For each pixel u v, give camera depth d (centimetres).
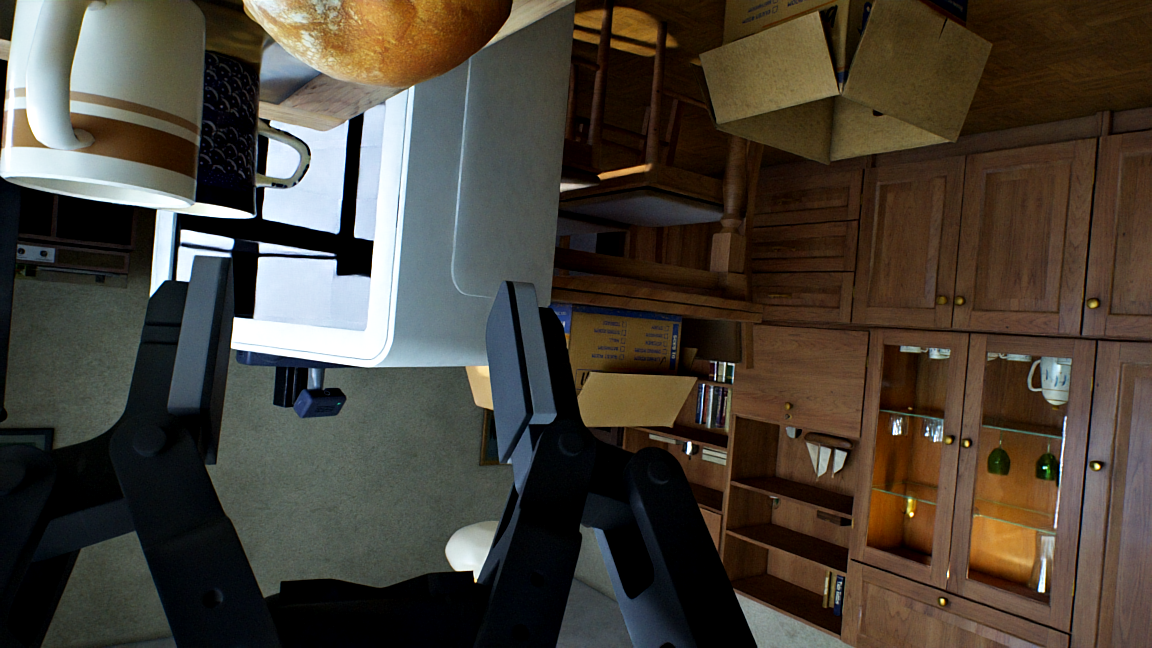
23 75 31.4
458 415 458.2
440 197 96.7
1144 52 180.3
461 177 99.6
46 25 28.5
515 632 11.9
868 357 294.9
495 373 17.1
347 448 417.3
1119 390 225.5
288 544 400.6
